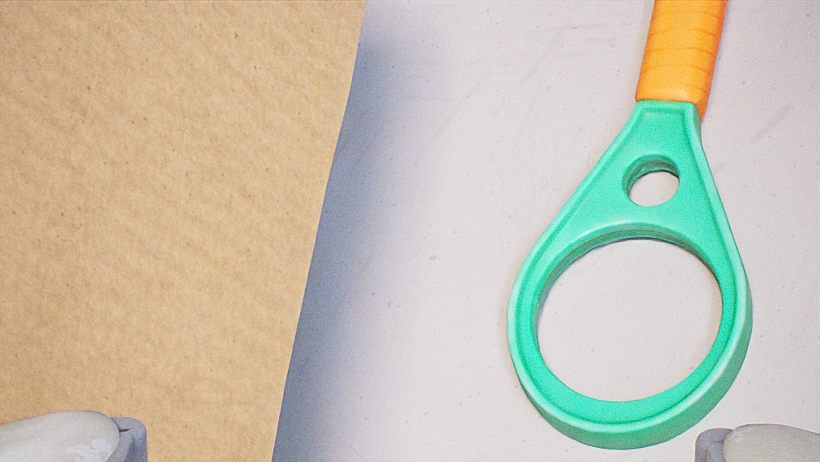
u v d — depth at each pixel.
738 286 0.504
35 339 0.393
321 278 0.556
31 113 0.401
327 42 0.478
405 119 0.572
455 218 0.552
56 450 0.162
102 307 0.409
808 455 0.162
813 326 0.507
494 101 0.565
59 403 0.396
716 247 0.513
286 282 0.454
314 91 0.472
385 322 0.544
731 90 0.545
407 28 0.586
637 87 0.541
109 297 0.411
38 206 0.399
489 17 0.579
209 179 0.439
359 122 0.576
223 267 0.439
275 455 0.535
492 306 0.536
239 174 0.447
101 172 0.414
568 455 0.511
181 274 0.428
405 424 0.528
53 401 0.394
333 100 0.477
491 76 0.570
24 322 0.392
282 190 0.458
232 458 0.433
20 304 0.392
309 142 0.467
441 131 0.566
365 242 0.557
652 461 0.504
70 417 0.168
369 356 0.541
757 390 0.504
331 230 0.562
